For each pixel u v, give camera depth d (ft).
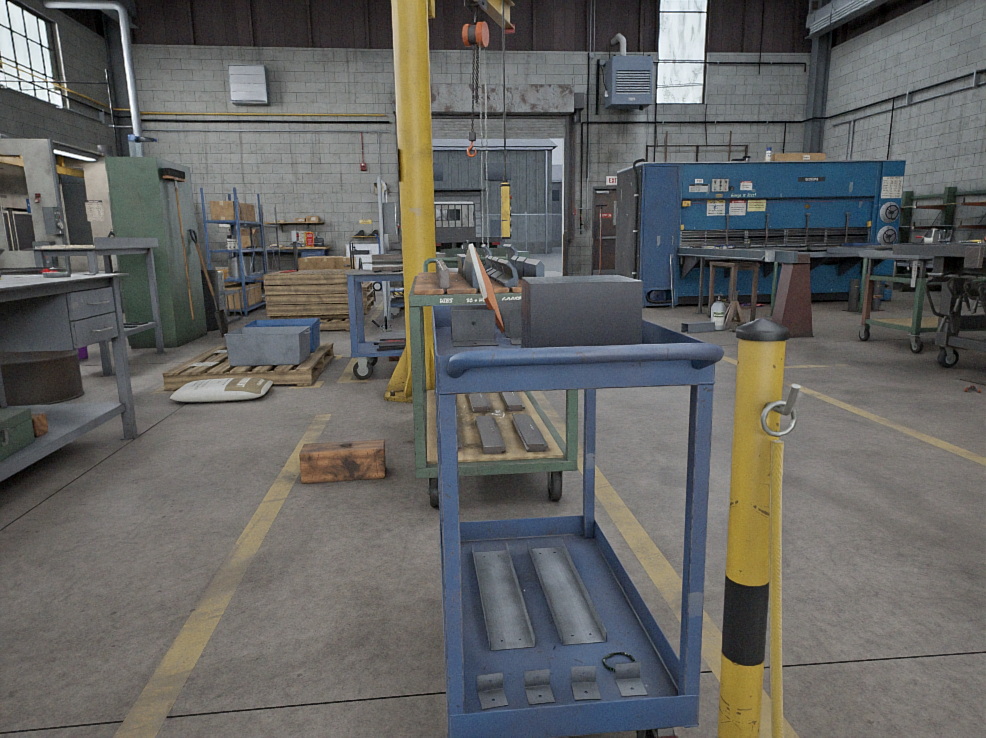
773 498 2.287
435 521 8.131
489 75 46.586
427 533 7.805
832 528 7.799
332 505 8.673
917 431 11.511
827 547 7.332
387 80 45.974
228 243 30.362
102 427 12.530
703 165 30.609
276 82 45.292
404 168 13.597
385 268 16.546
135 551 7.490
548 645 4.780
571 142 47.964
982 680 5.167
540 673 4.327
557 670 4.505
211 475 9.864
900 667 5.320
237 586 6.685
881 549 7.275
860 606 6.179
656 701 3.943
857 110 44.908
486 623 4.941
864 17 44.687
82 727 4.806
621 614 5.156
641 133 48.412
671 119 48.439
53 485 9.579
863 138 44.378
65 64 38.013
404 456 10.575
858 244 31.001
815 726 4.696
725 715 2.611
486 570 5.849
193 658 5.553
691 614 3.859
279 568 7.037
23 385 14.035
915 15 39.546
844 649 5.550
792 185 31.214
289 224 47.137
